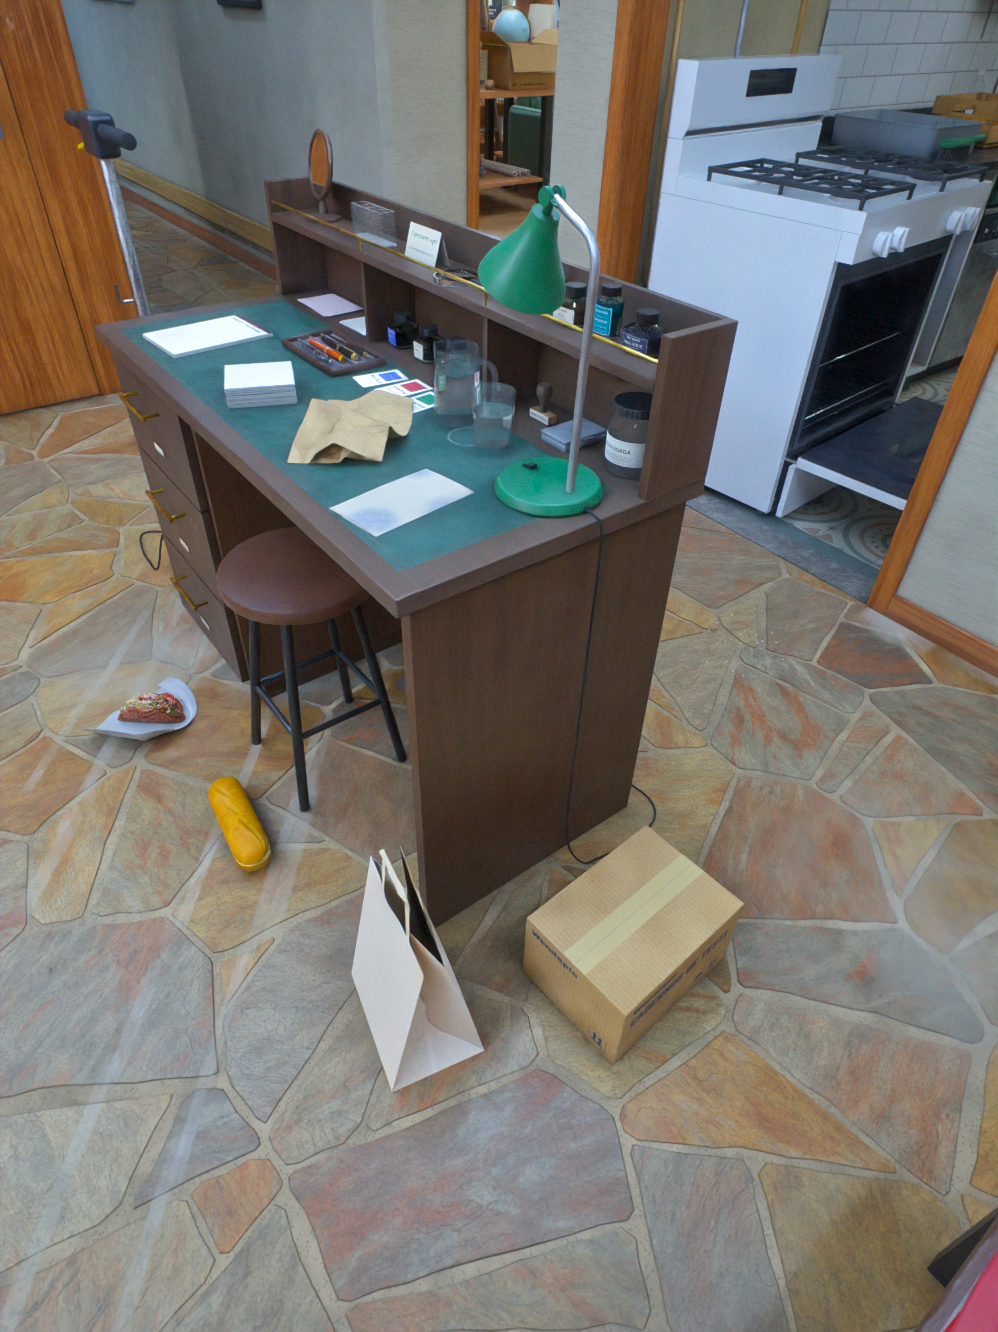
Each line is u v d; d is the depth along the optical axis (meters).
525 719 1.310
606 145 2.442
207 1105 1.257
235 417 1.349
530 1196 1.173
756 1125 1.254
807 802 1.756
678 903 1.358
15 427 3.088
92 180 2.930
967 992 1.433
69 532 2.524
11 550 2.438
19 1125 1.229
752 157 2.592
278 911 1.520
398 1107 1.261
